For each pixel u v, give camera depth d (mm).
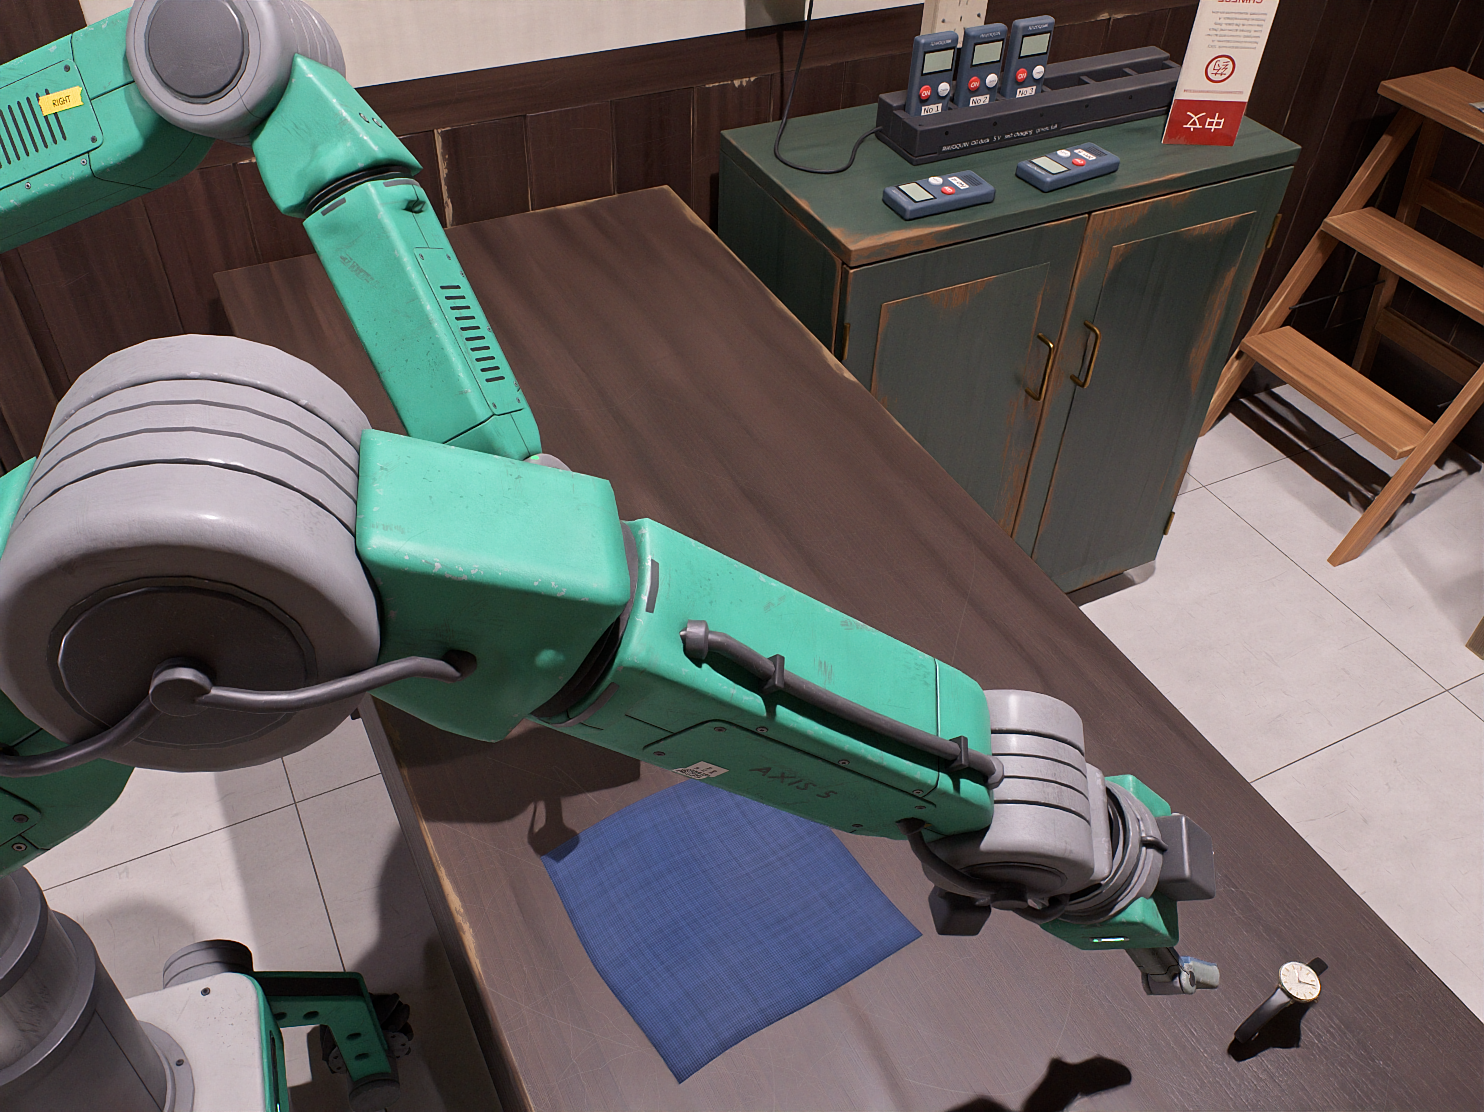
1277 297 2459
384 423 1284
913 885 902
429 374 756
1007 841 493
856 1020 825
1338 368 2407
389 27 1428
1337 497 2497
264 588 323
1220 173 1659
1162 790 973
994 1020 828
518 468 400
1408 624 2235
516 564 365
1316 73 2197
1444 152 2483
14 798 372
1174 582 2295
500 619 369
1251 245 1787
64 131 766
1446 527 2440
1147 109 1741
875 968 853
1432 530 2432
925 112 1616
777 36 1663
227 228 1487
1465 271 2218
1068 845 497
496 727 400
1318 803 1935
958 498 1228
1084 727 1018
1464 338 2558
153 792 1870
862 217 1505
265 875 1773
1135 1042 820
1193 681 2114
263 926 1714
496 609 366
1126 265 1685
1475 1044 828
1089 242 1625
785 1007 829
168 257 1476
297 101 744
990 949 867
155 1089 1098
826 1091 789
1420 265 2228
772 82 1705
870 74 1769
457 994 1652
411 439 390
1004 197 1558
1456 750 2023
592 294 1485
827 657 443
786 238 1586
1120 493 2033
